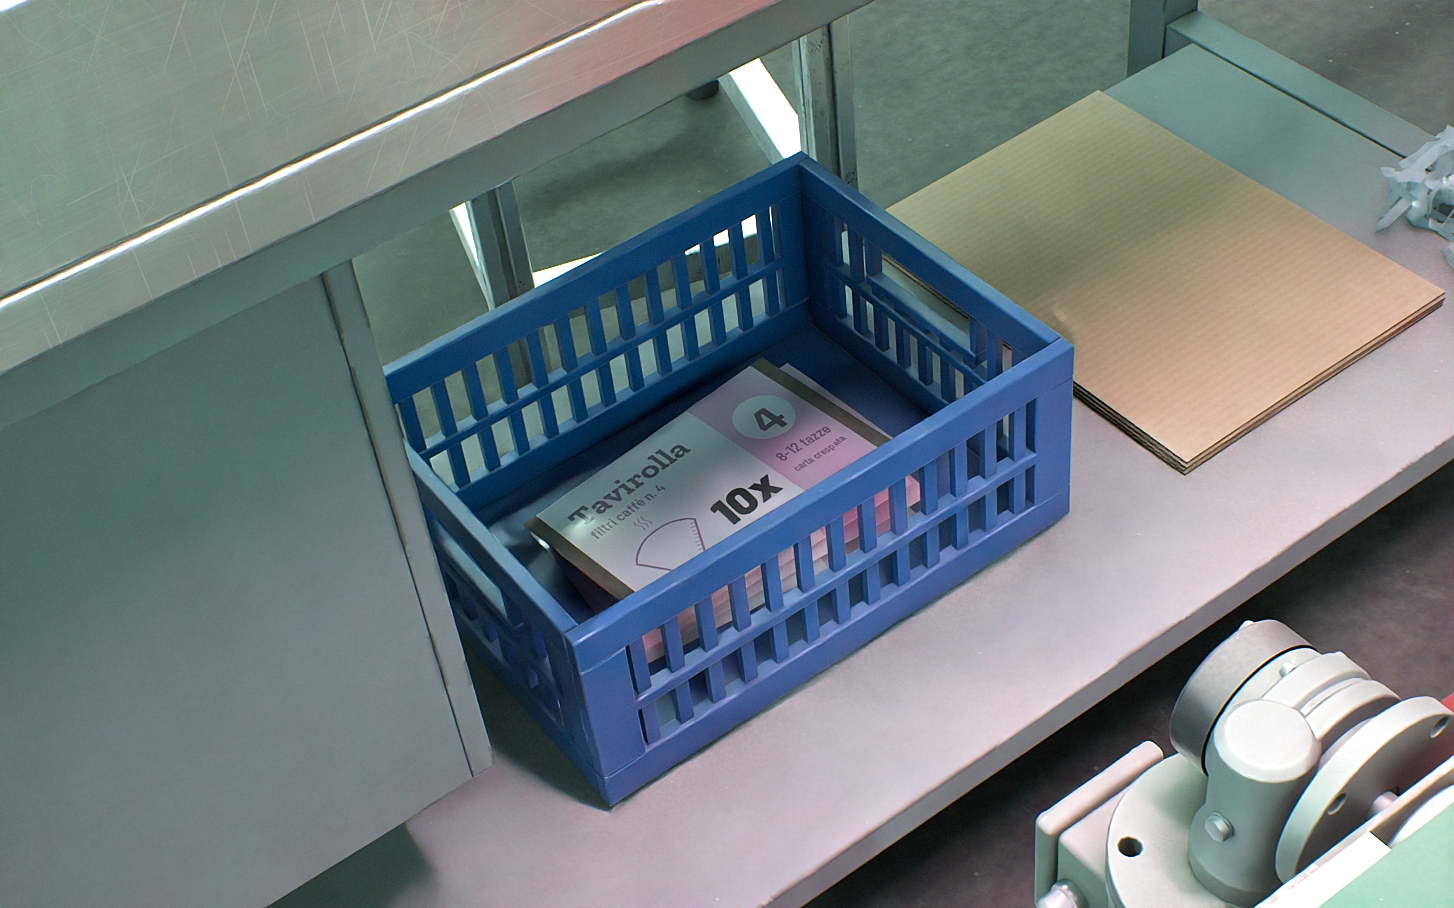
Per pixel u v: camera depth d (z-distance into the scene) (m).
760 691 1.358
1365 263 1.629
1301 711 0.818
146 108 0.693
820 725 1.367
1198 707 0.844
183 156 0.711
